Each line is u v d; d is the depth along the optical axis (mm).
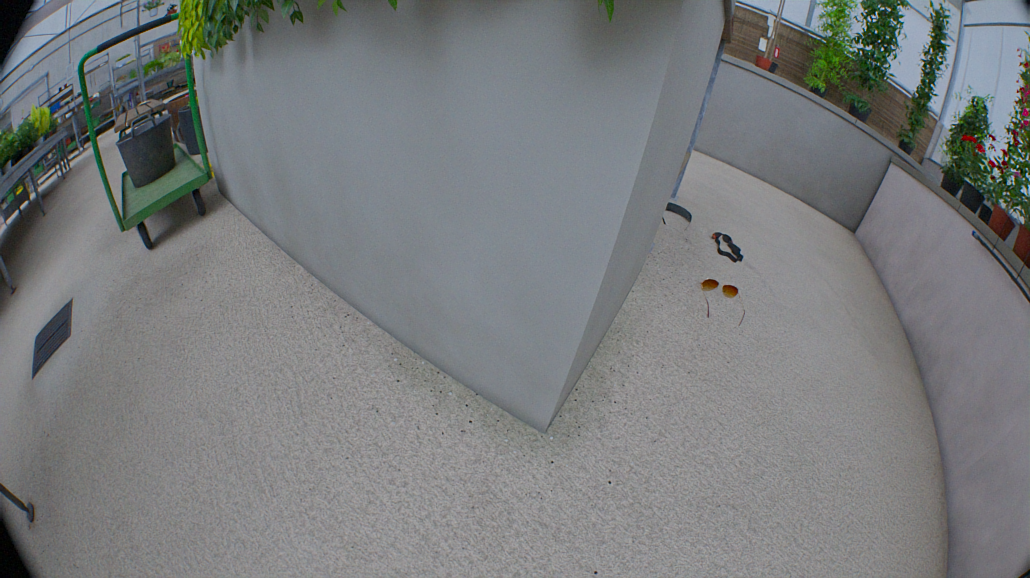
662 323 879
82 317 484
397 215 490
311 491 452
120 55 2451
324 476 478
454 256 472
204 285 727
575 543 466
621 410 671
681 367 774
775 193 2043
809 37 1859
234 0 262
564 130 297
